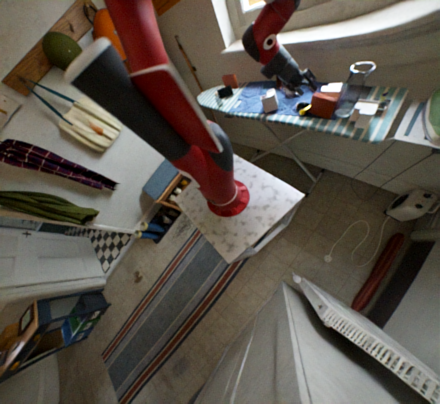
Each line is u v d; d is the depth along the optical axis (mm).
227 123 1610
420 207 755
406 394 422
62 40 602
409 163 767
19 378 1574
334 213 1164
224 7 640
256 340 651
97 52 133
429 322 538
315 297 608
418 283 665
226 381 532
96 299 1765
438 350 482
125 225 1735
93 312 1592
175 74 135
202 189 456
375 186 1092
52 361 1802
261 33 363
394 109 473
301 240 1200
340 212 1146
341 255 1042
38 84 662
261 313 989
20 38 586
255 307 1155
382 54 467
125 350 1461
